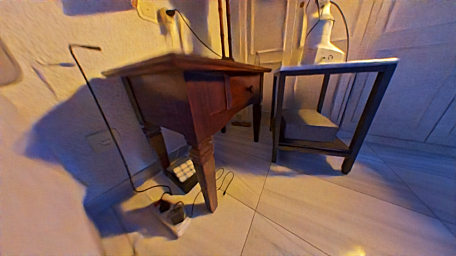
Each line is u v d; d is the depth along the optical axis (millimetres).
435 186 490
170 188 544
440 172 553
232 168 644
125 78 405
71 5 344
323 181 539
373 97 429
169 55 164
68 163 378
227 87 368
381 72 404
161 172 634
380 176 549
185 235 377
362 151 725
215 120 351
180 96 261
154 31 541
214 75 318
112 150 468
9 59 241
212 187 393
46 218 134
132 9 463
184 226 383
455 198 441
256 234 370
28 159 175
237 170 628
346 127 865
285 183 538
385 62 384
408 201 440
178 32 642
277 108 544
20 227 100
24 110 305
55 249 121
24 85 301
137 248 353
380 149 734
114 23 426
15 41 284
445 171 557
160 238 373
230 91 376
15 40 284
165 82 286
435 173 549
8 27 276
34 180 156
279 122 566
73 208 199
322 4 514
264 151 774
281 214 420
